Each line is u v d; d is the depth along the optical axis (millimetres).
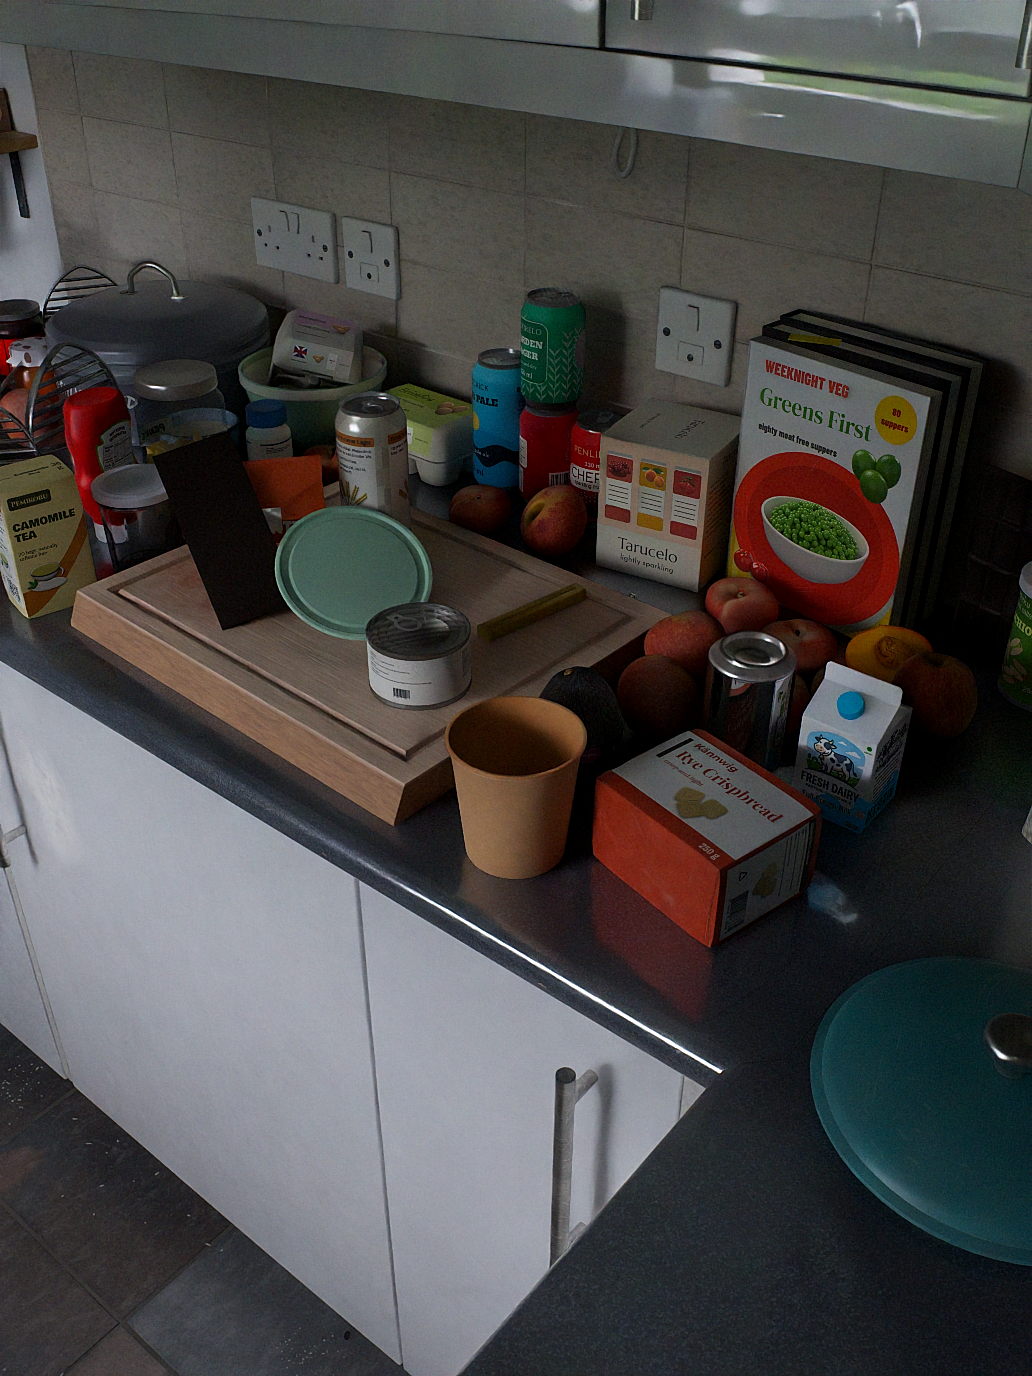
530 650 1103
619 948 854
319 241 1568
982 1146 690
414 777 954
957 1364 617
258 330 1575
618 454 1225
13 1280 1612
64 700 1149
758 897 856
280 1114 1284
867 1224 682
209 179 1661
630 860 891
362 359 1511
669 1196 697
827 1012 796
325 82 1043
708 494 1203
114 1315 1578
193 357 1506
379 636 1027
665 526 1238
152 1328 1563
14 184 1964
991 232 1068
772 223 1191
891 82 769
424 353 1551
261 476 1165
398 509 1211
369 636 1028
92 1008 1508
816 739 939
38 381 1356
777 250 1200
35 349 1615
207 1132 1441
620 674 1126
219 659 1088
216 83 1577
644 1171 712
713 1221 684
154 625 1135
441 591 1188
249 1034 1246
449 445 1427
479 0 903
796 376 1122
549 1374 614
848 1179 706
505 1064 966
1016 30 700
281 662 1085
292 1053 1201
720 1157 718
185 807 1121
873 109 773
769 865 846
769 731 957
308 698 1043
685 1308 642
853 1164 703
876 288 1154
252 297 1639
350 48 1011
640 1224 683
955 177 760
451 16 921
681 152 1218
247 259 1681
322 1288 1427
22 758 1313
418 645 1016
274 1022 1197
